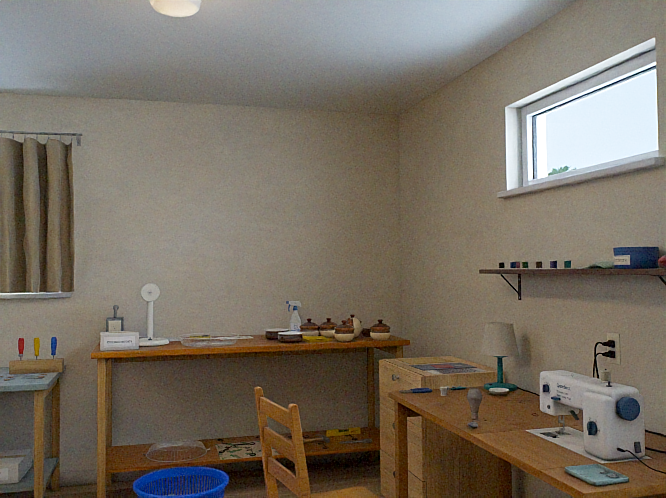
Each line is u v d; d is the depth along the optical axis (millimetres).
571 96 2852
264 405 2328
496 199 3310
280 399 4346
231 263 4294
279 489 3889
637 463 1850
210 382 4232
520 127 3243
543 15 2835
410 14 2810
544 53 2901
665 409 2215
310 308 4421
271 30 2982
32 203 3821
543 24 2908
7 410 3919
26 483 3426
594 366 2446
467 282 3617
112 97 4106
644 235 2309
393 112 4574
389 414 3496
